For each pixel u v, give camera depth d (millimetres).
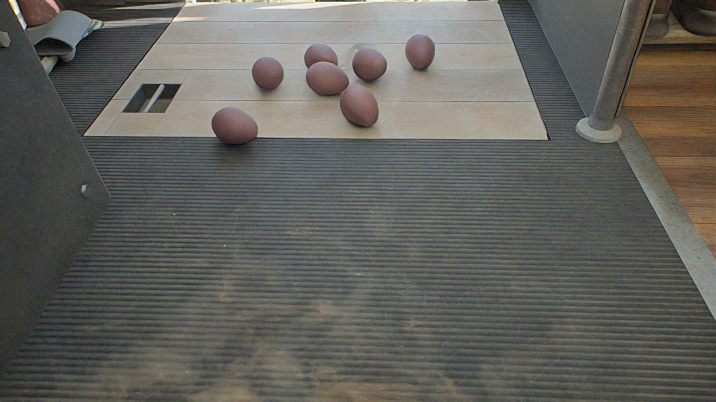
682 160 846
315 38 1223
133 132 947
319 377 576
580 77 974
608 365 578
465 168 845
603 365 578
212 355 600
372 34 1232
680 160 846
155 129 952
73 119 984
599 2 893
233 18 1322
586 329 613
